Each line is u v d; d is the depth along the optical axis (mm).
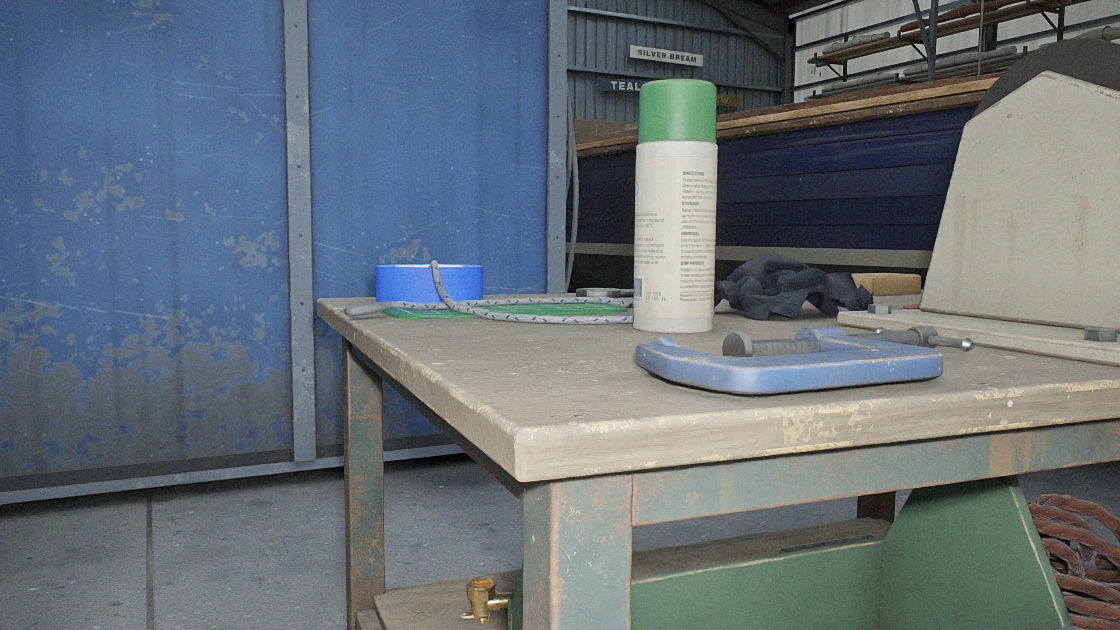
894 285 1124
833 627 827
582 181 3112
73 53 1656
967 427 420
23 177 1638
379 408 968
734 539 1177
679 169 652
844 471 432
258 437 1875
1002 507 708
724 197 2500
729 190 2469
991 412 426
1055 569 813
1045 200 622
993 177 663
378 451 973
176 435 1801
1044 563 679
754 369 383
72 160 1672
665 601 751
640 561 1095
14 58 1615
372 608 987
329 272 1911
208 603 1315
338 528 1653
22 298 1656
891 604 830
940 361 434
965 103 1788
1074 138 599
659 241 661
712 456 365
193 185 1772
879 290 1107
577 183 2379
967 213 687
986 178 669
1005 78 671
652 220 663
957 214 696
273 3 1808
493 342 598
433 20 1964
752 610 788
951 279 703
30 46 1624
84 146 1679
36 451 1689
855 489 436
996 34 11709
